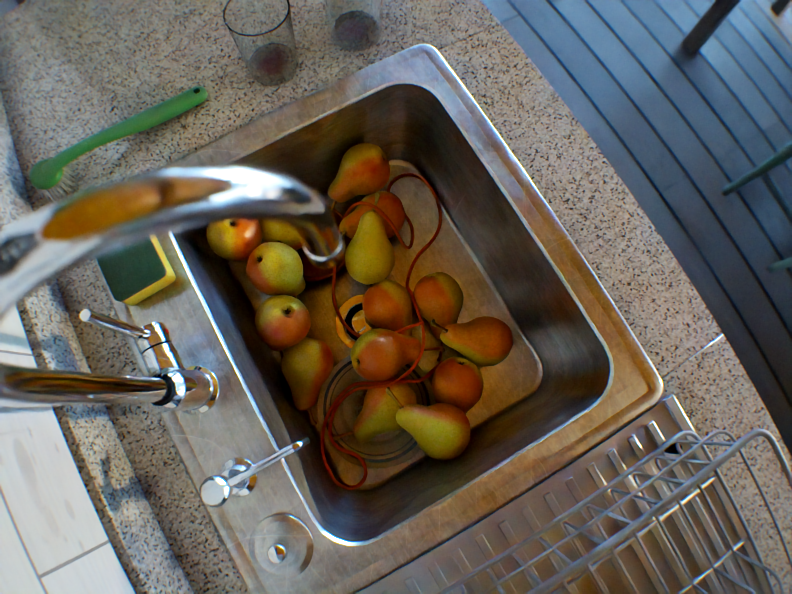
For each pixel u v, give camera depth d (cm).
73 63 55.8
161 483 45.2
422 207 69.6
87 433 41.1
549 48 161.6
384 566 43.3
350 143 61.7
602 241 50.8
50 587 28.0
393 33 56.5
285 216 19.0
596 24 164.3
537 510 44.7
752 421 46.7
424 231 68.8
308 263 67.1
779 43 166.4
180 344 47.9
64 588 29.3
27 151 53.0
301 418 60.4
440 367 59.6
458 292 60.8
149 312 48.6
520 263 56.5
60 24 57.4
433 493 47.8
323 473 56.1
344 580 43.2
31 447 34.3
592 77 158.9
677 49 162.7
